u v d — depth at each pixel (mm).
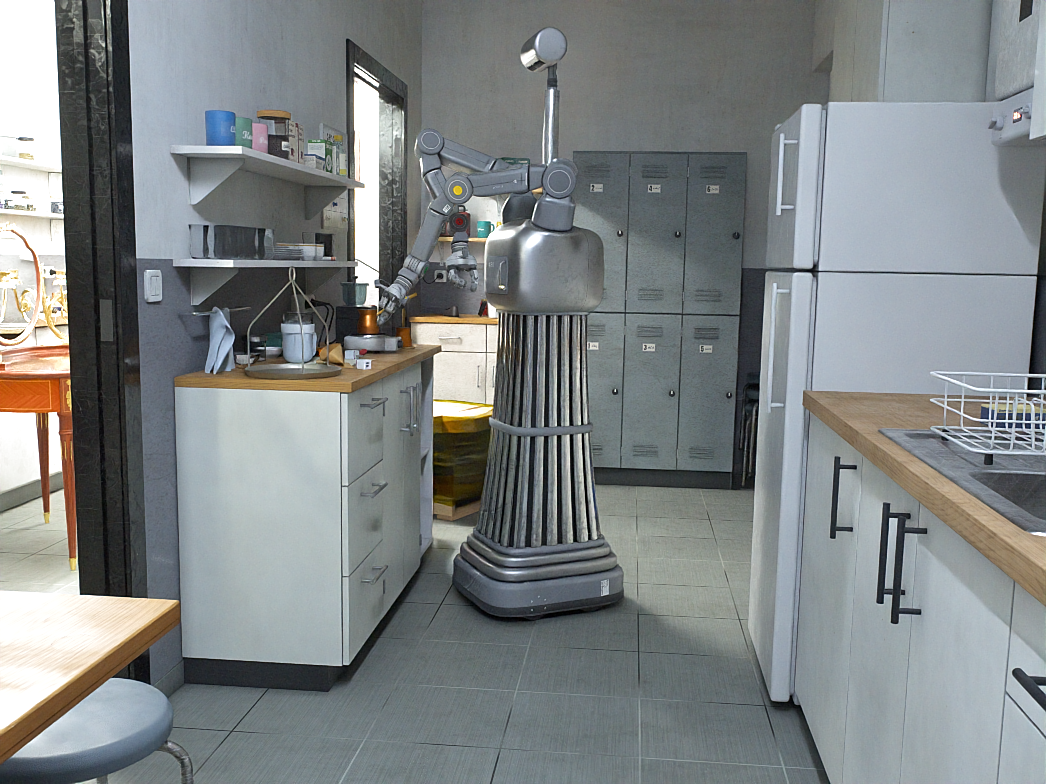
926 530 1544
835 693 2165
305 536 2797
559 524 3522
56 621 1307
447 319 5570
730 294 5377
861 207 2557
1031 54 2153
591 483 3561
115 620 1315
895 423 2047
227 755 2482
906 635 1640
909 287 2571
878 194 2548
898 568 1555
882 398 2440
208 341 3002
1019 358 2567
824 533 2340
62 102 2403
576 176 3287
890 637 1737
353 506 2830
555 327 3430
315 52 3907
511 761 2479
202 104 2909
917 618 1582
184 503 2819
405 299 3426
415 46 5642
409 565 3595
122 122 2431
